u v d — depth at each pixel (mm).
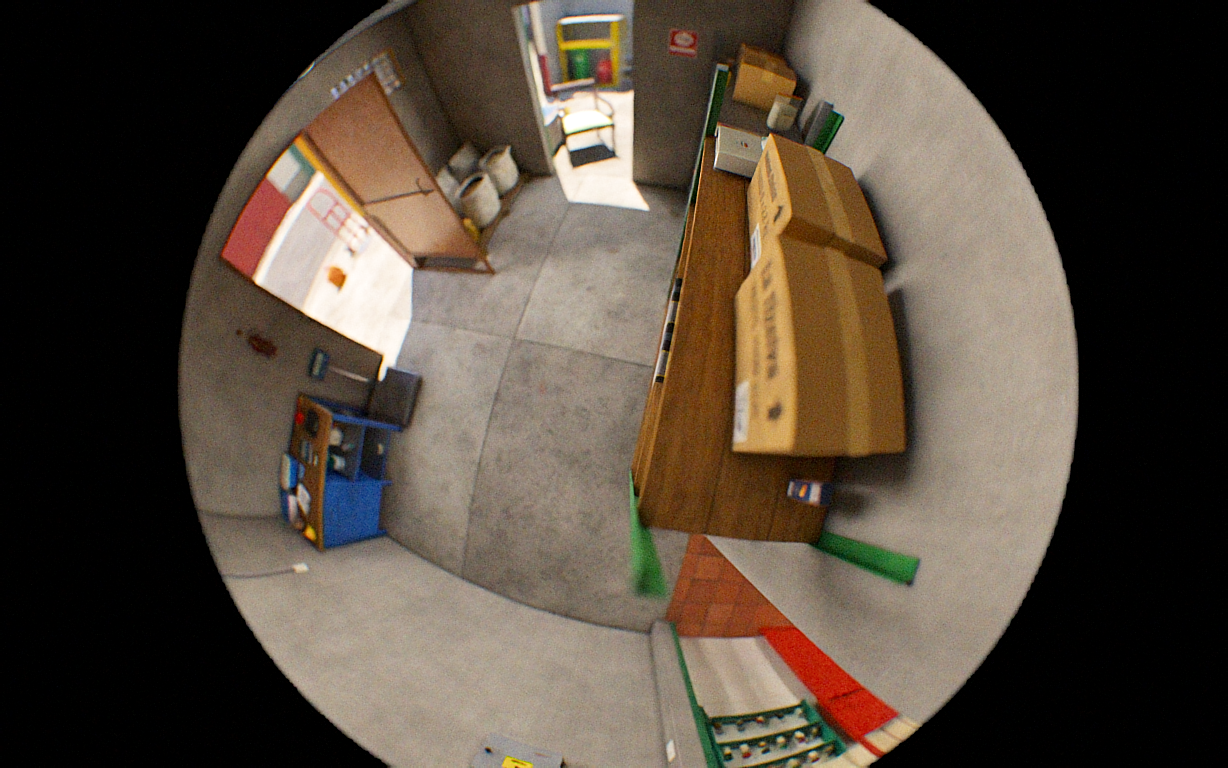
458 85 1364
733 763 384
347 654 435
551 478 1992
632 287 2319
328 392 1562
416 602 1207
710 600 1772
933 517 243
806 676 935
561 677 1038
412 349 2215
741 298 599
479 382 2146
